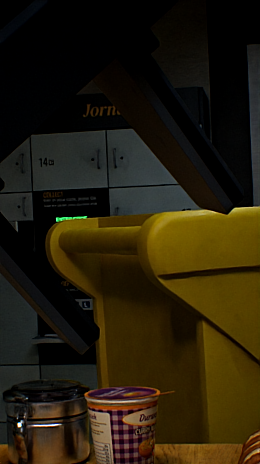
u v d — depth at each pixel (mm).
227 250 2109
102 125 4412
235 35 4777
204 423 2147
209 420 2129
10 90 235
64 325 266
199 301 2103
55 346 4465
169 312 2348
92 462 1298
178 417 2335
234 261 2115
